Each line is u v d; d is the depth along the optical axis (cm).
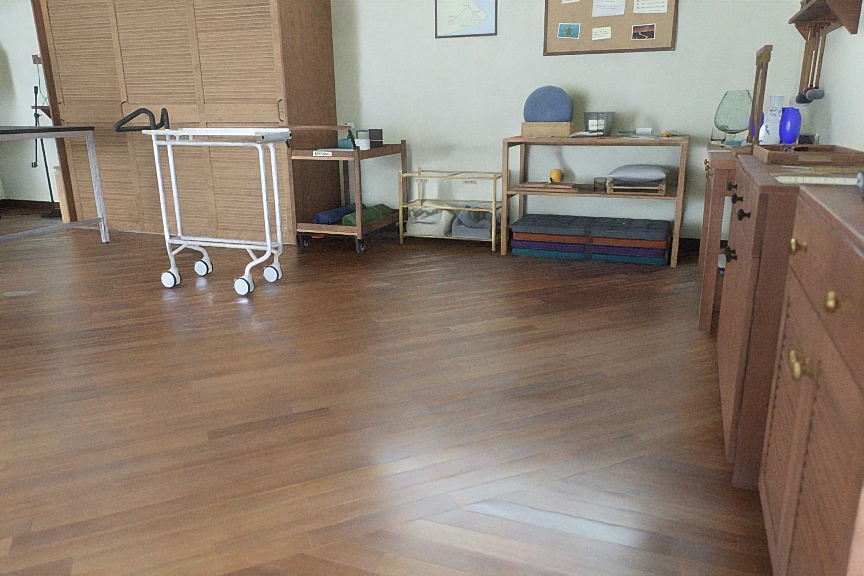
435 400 239.1
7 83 673.4
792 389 139.5
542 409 231.1
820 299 117.6
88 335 312.5
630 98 461.0
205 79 501.1
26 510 177.6
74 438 215.6
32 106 652.4
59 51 553.0
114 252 490.4
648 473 190.7
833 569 94.7
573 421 222.1
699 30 435.0
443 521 169.9
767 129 327.1
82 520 172.9
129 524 170.8
